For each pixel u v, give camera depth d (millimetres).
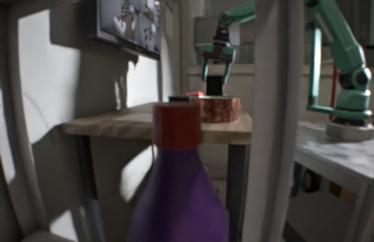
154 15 684
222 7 4878
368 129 541
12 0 237
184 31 1455
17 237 288
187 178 119
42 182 358
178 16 1403
